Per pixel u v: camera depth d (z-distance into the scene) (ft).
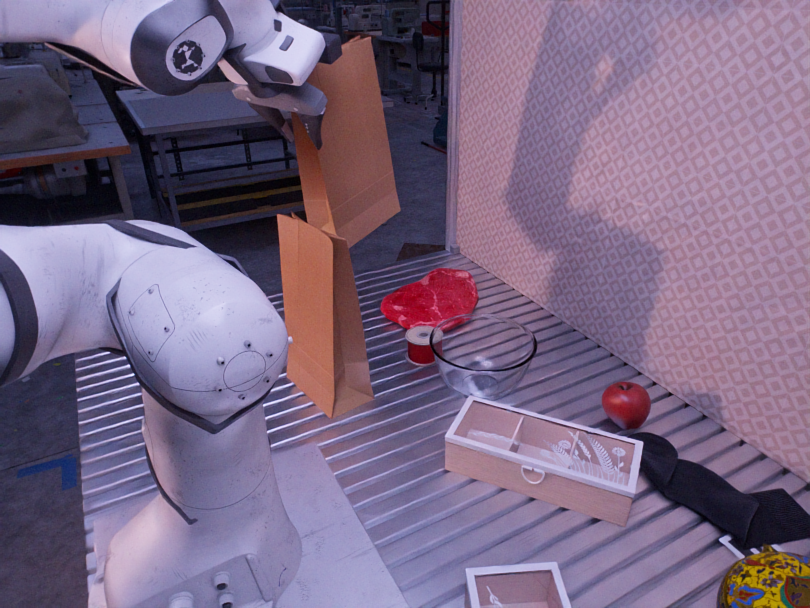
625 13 2.753
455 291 3.979
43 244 1.320
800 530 2.294
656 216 2.881
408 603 2.050
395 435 2.826
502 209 4.013
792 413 2.503
